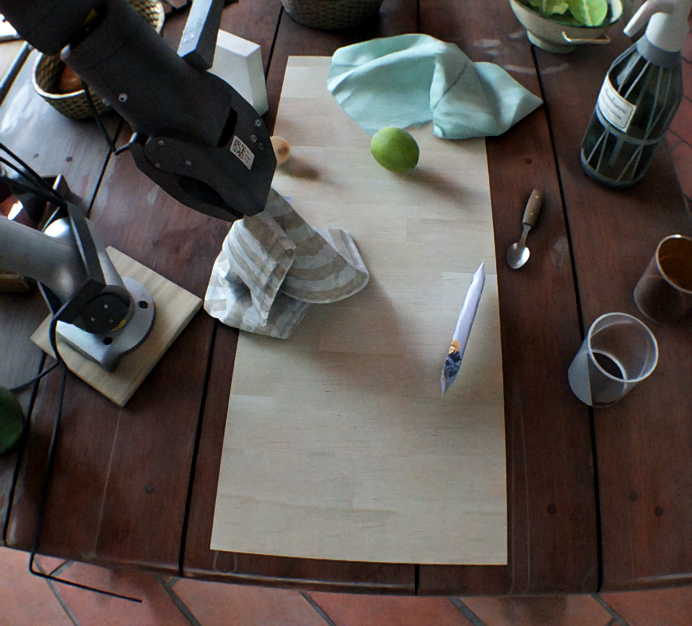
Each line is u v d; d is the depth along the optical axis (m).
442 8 1.034
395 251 0.777
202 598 1.279
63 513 0.619
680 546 0.598
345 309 0.738
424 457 0.653
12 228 0.521
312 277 0.673
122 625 1.240
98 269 0.591
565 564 0.596
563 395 0.687
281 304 0.730
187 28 0.486
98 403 0.681
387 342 0.718
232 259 0.632
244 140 0.510
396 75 0.902
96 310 0.596
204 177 0.493
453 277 0.759
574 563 0.596
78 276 0.584
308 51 0.969
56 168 0.854
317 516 0.623
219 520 0.619
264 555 0.603
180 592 1.283
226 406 0.681
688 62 2.180
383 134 0.802
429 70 0.888
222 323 0.730
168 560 0.599
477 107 0.862
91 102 0.512
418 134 0.875
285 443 0.660
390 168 0.813
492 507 0.626
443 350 0.713
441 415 0.675
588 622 1.243
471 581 0.590
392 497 0.632
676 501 0.623
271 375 0.698
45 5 0.365
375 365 0.704
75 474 0.640
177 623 1.249
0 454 0.613
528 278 0.761
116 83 0.424
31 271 0.554
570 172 0.846
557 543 0.607
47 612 1.243
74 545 0.602
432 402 0.683
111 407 0.679
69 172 0.849
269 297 0.636
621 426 0.667
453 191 0.824
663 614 1.240
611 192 0.830
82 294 0.577
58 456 0.650
